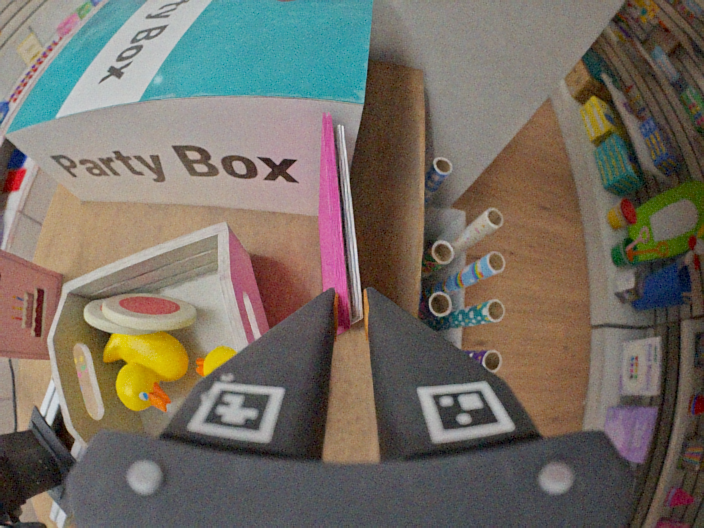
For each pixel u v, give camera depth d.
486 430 0.053
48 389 0.235
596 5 0.216
